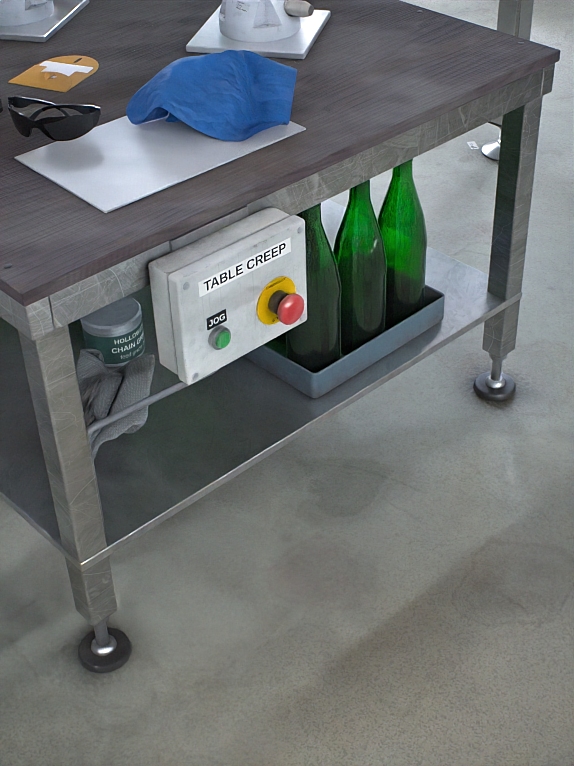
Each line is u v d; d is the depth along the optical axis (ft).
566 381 6.995
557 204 8.767
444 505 6.156
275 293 4.626
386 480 6.328
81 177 4.695
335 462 6.460
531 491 6.224
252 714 5.119
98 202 4.519
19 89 5.470
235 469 5.381
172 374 5.984
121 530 5.071
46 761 4.955
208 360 4.541
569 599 5.602
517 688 5.190
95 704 5.187
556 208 8.718
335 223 7.205
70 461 4.605
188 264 4.348
